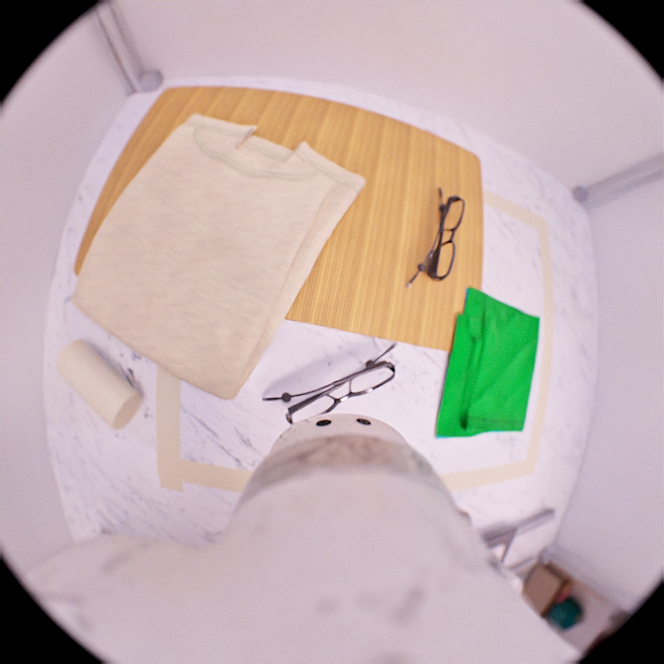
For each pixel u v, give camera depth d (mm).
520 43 147
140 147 232
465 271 306
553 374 342
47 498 162
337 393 273
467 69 221
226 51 213
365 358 281
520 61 174
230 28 175
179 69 226
